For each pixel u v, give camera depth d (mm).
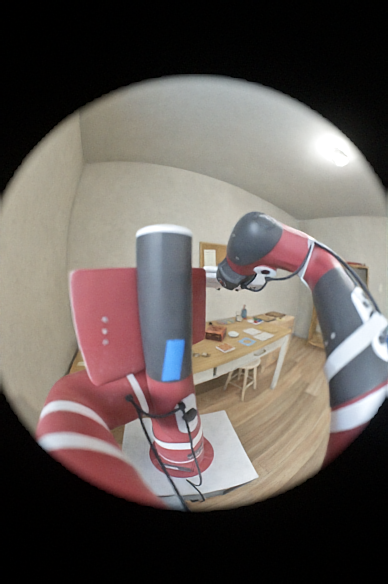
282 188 1405
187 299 199
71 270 957
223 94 277
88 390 162
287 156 794
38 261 479
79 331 142
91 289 151
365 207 846
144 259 176
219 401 1290
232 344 1081
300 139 505
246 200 1685
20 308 314
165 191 1225
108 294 168
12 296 258
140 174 1081
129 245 1167
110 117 364
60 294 804
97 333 158
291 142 589
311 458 328
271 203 1916
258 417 1001
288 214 2192
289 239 208
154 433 242
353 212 1180
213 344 1093
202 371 804
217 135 727
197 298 299
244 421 986
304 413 865
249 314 1922
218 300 1653
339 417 56
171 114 484
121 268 182
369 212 872
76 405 104
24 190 193
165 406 203
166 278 177
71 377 170
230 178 1408
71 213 867
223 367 917
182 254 183
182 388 206
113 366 175
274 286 2122
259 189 1566
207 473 207
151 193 1170
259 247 216
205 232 1476
